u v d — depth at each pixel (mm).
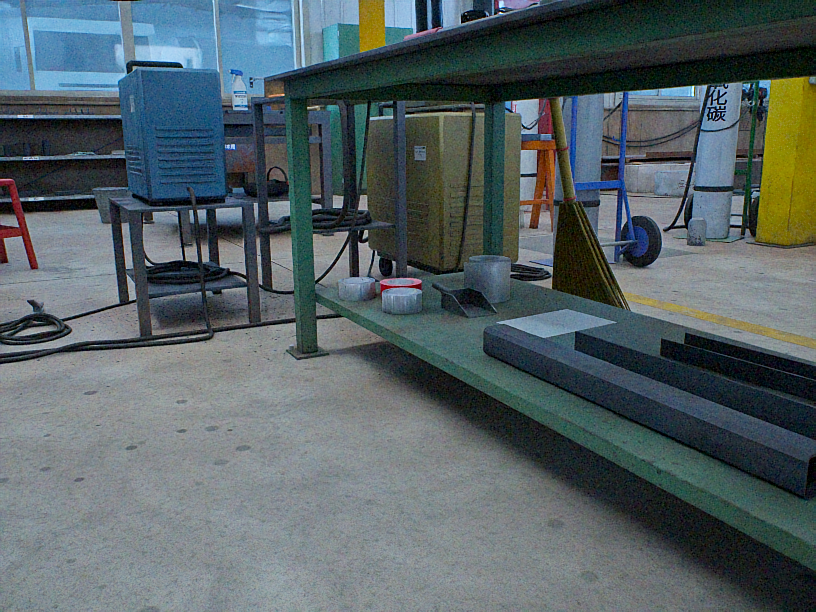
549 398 1228
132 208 2270
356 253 3194
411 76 1344
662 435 1072
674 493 952
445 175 2696
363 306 1913
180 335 2342
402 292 1903
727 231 4339
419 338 1603
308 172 2013
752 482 925
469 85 2215
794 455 880
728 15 743
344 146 2500
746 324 2412
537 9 946
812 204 4049
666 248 4034
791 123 3898
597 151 3405
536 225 4958
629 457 1019
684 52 1402
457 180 2725
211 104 2332
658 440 1055
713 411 1005
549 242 4311
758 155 10562
